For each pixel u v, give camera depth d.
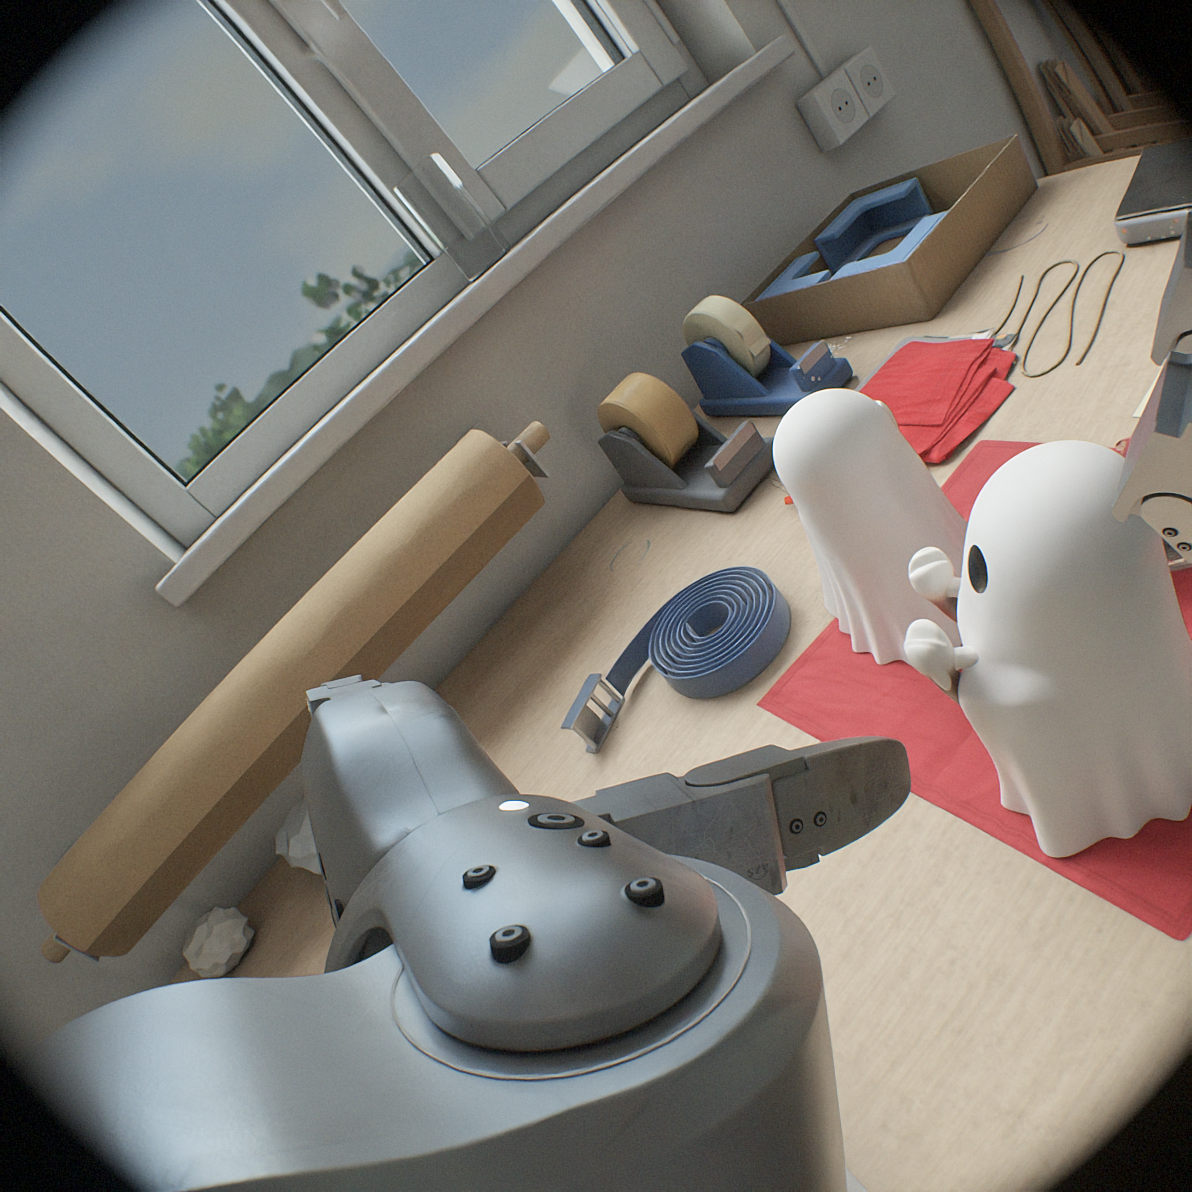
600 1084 0.053
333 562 0.714
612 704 0.536
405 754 0.131
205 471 0.729
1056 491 0.197
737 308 0.685
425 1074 0.056
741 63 0.871
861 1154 0.230
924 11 0.975
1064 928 0.243
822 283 0.711
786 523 0.565
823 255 0.874
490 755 0.604
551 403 0.799
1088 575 0.194
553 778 0.523
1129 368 0.425
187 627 0.657
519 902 0.072
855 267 0.701
